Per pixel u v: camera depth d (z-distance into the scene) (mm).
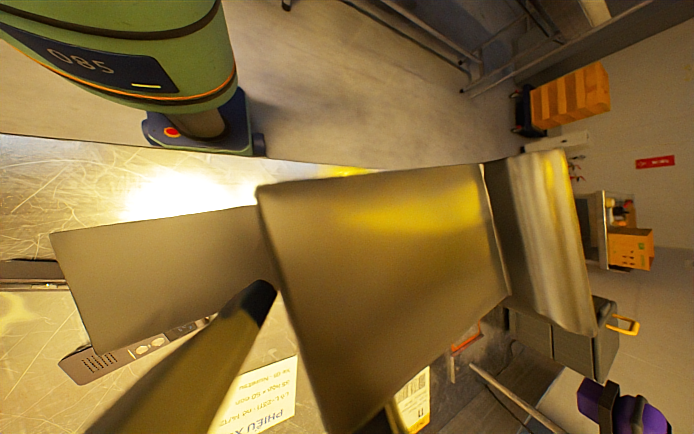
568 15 1158
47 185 149
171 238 99
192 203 192
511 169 70
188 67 297
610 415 223
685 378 511
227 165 208
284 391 227
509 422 372
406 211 55
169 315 97
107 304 87
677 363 558
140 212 174
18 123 632
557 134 2558
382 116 1416
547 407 447
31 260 144
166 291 97
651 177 1948
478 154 2073
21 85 638
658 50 1893
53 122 668
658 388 486
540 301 73
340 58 1255
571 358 400
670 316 781
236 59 955
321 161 1162
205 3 244
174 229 100
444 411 372
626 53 2059
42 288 122
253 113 985
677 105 1815
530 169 66
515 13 2715
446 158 1786
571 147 2171
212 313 106
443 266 62
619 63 2102
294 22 1110
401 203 55
